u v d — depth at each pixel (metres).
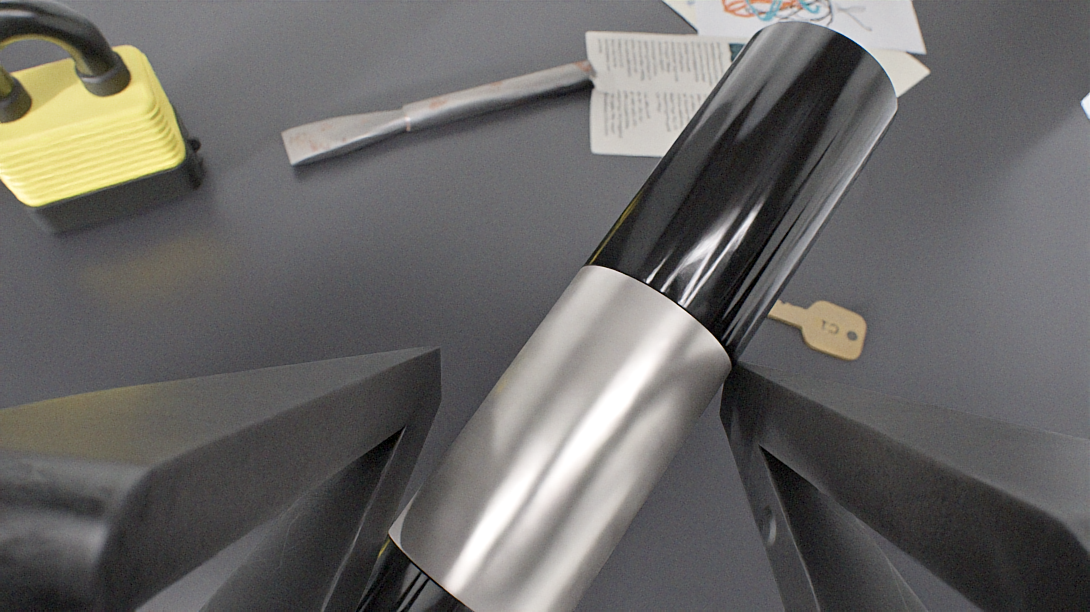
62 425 0.060
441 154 0.357
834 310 0.330
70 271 0.317
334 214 0.338
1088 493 0.054
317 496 0.098
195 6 0.389
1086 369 0.328
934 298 0.339
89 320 0.307
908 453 0.067
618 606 0.272
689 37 0.401
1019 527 0.053
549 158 0.360
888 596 0.087
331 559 0.090
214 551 0.061
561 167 0.358
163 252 0.324
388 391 0.099
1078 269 0.352
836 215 0.356
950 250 0.352
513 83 0.365
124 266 0.319
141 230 0.328
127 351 0.303
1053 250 0.356
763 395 0.104
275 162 0.349
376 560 0.101
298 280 0.322
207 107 0.360
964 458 0.063
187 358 0.303
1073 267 0.352
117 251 0.322
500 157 0.359
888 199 0.363
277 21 0.388
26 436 0.056
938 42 0.414
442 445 0.294
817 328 0.325
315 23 0.389
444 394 0.303
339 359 0.102
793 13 0.415
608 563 0.278
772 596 0.277
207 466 0.058
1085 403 0.321
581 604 0.271
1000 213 0.363
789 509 0.097
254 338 0.309
